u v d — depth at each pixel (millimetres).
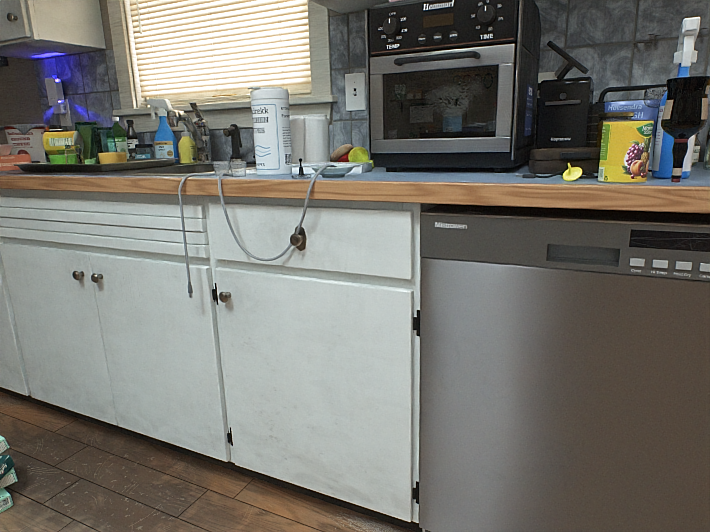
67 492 1507
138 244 1389
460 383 1049
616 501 960
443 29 1063
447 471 1116
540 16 1367
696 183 815
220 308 1308
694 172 1005
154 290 1405
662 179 890
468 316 1005
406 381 1110
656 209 797
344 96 1676
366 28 1132
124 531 1350
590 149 1038
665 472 908
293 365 1245
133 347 1508
